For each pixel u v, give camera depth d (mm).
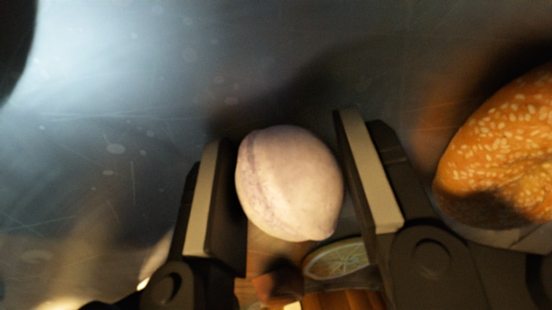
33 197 92
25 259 117
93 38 61
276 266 165
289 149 64
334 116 69
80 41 61
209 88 74
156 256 133
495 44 79
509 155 85
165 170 93
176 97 75
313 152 66
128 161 88
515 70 88
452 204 110
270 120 86
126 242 121
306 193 61
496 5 71
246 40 67
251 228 130
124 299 59
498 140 84
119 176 92
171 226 118
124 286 151
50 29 58
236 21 63
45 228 105
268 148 65
